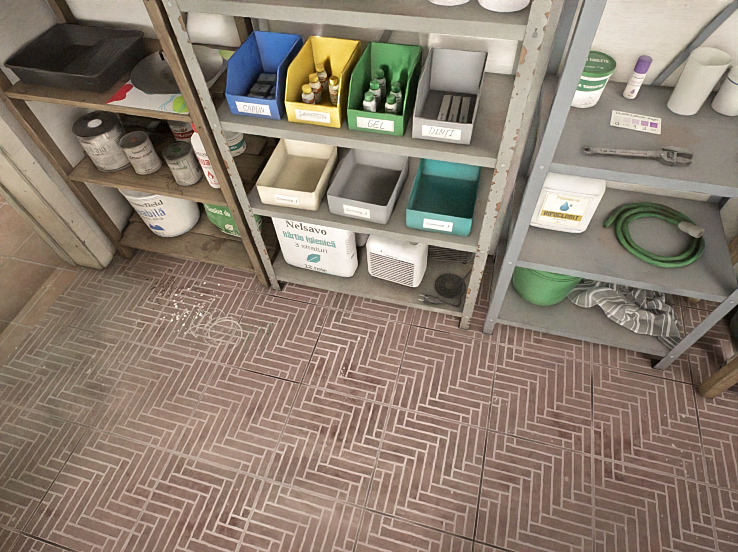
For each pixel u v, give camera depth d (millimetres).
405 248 1630
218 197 1584
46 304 1958
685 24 1143
